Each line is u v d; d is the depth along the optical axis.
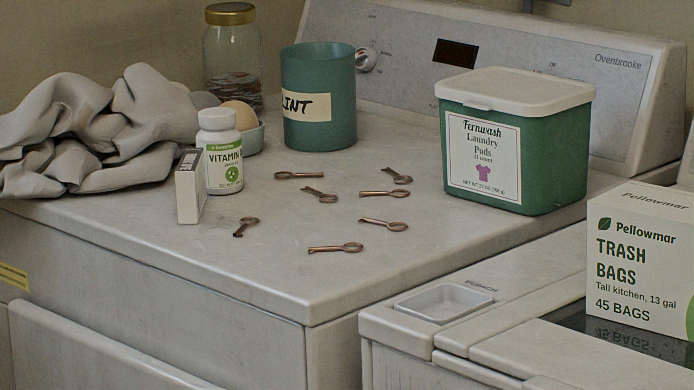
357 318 1.897
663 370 1.639
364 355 1.832
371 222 2.074
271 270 1.938
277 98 2.639
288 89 2.354
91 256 2.144
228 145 2.177
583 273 1.886
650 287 1.721
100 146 2.258
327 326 1.867
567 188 2.100
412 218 2.090
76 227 2.145
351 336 1.896
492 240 2.034
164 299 2.048
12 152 2.202
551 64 2.322
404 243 2.007
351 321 1.891
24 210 2.228
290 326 1.881
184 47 2.744
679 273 1.694
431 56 2.473
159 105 2.279
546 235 2.109
